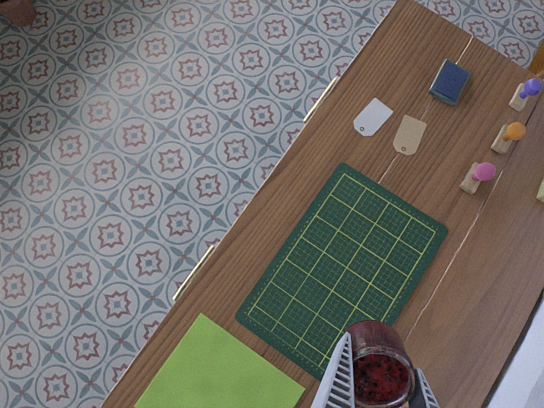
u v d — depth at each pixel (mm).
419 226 705
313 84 1718
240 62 1736
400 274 686
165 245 1550
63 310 1488
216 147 1645
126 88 1699
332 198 714
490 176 662
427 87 770
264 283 678
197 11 1791
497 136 735
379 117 753
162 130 1658
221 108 1685
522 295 683
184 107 1683
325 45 1762
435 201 719
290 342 658
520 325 671
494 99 768
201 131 1660
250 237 698
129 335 1473
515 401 594
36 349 1453
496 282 688
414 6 813
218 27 1773
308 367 649
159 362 649
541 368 588
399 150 738
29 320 1476
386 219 707
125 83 1704
